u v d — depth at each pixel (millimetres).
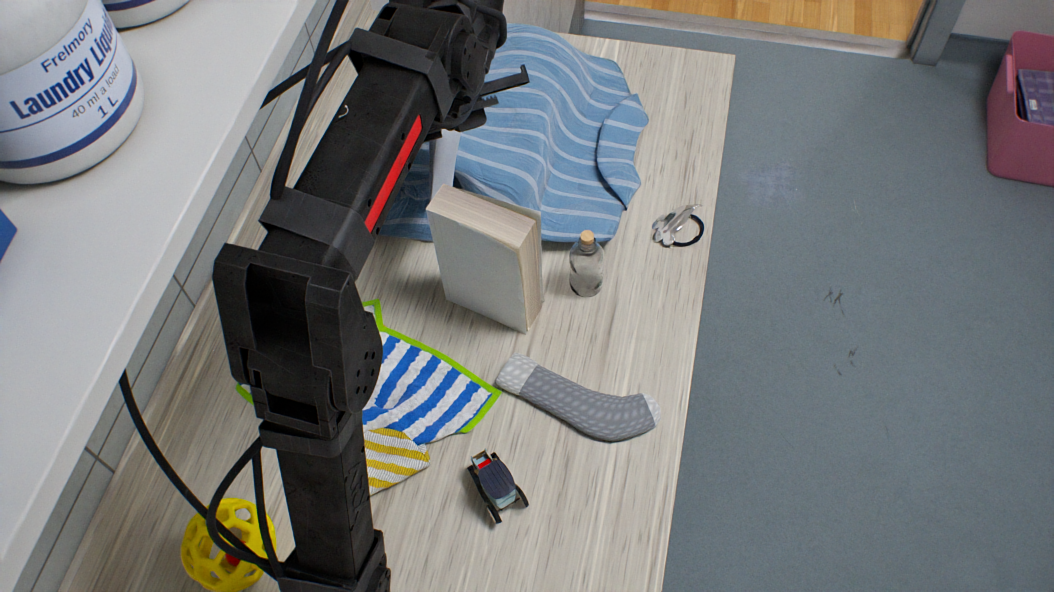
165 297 925
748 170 2304
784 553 1767
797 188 2267
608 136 1166
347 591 715
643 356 1005
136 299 469
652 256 1078
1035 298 2068
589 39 1289
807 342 2025
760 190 2267
